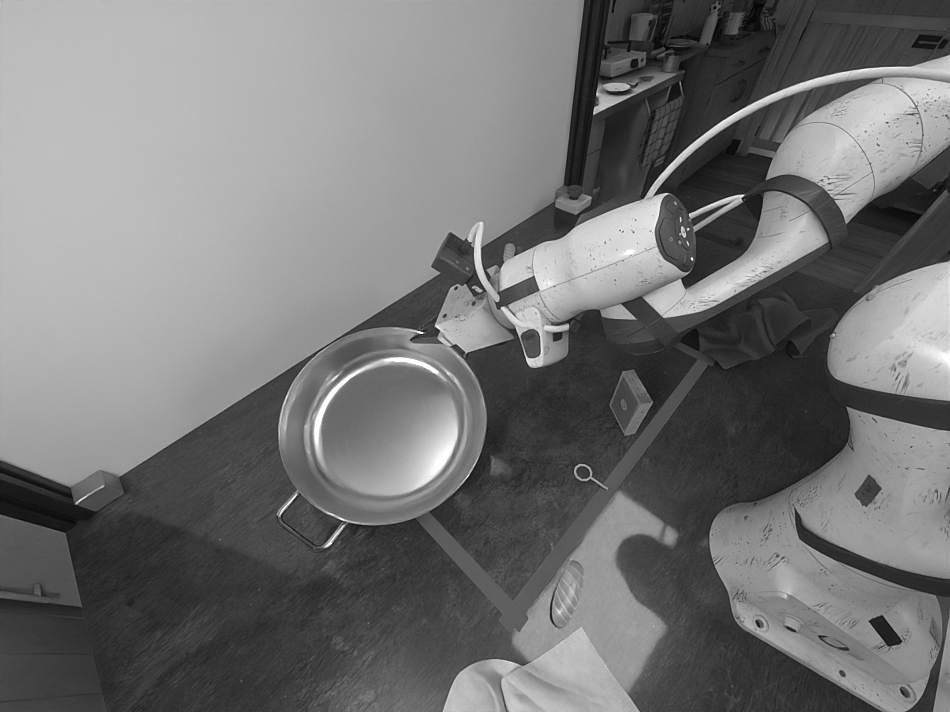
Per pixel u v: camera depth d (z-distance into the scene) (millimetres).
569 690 367
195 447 591
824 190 344
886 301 217
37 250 381
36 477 478
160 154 411
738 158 3058
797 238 368
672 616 414
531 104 783
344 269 664
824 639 369
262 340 620
